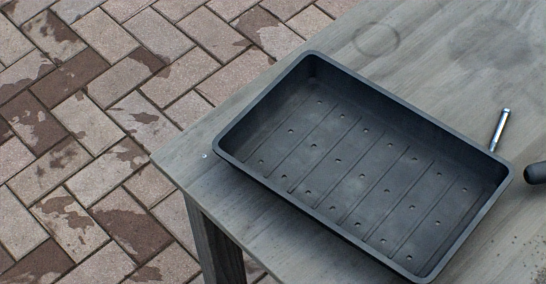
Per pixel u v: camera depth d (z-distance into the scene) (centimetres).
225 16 267.4
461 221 132.6
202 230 154.0
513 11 156.0
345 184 137.2
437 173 137.6
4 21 271.0
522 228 131.7
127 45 262.7
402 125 141.6
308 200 135.9
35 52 262.9
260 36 262.3
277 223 134.1
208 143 142.8
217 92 251.3
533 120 142.6
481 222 132.6
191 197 137.6
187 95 251.3
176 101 250.6
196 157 141.4
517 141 140.5
